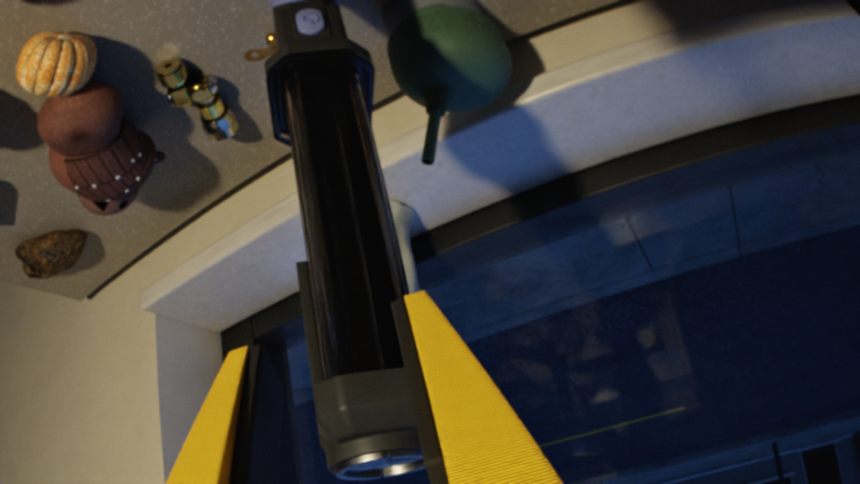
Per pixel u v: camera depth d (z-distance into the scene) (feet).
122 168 1.362
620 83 1.156
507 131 1.365
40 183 1.591
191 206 1.903
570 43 1.241
